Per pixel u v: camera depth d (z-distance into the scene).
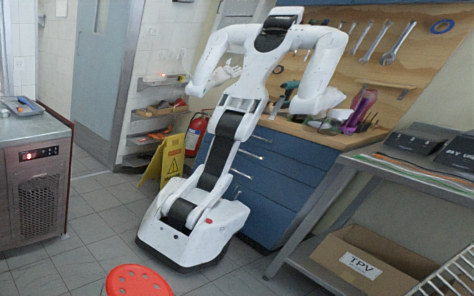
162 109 2.416
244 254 1.875
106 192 2.530
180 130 2.776
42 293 1.607
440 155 1.140
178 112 2.521
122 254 1.871
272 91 1.928
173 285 1.657
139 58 2.232
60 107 3.746
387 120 1.465
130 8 2.127
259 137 1.644
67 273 1.732
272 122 1.595
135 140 2.598
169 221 1.715
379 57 1.443
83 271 1.746
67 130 1.434
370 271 1.325
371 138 1.414
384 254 1.430
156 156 2.344
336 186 1.279
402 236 1.532
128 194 2.503
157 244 1.746
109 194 2.502
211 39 1.436
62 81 3.525
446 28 1.221
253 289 1.634
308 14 1.664
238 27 1.352
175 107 2.470
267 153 1.658
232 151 1.551
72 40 3.084
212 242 1.618
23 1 1.673
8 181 1.458
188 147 2.546
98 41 2.592
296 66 1.773
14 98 1.927
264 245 1.793
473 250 1.327
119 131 2.578
